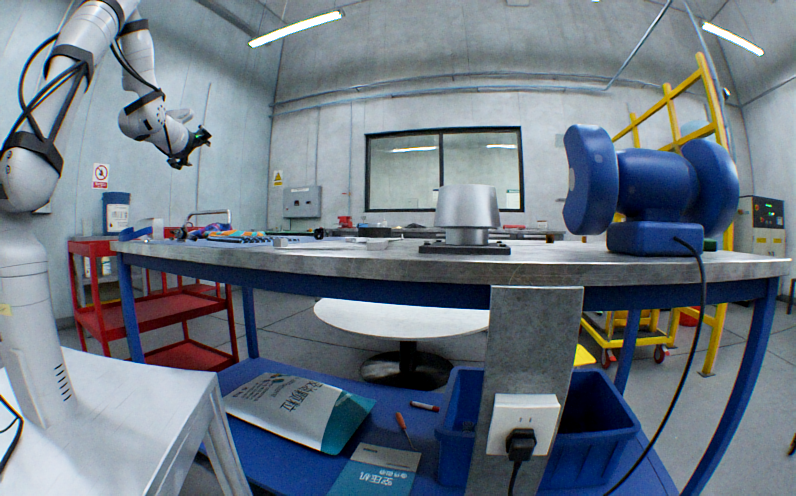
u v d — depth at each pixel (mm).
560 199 528
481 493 354
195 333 2015
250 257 461
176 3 2121
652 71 2595
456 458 556
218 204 3377
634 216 405
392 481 585
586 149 364
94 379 245
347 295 441
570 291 322
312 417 754
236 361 1350
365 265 400
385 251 493
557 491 479
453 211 461
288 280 472
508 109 3267
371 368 1706
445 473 565
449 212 465
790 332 765
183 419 242
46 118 139
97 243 958
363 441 764
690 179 327
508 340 345
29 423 91
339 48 3906
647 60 2599
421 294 408
